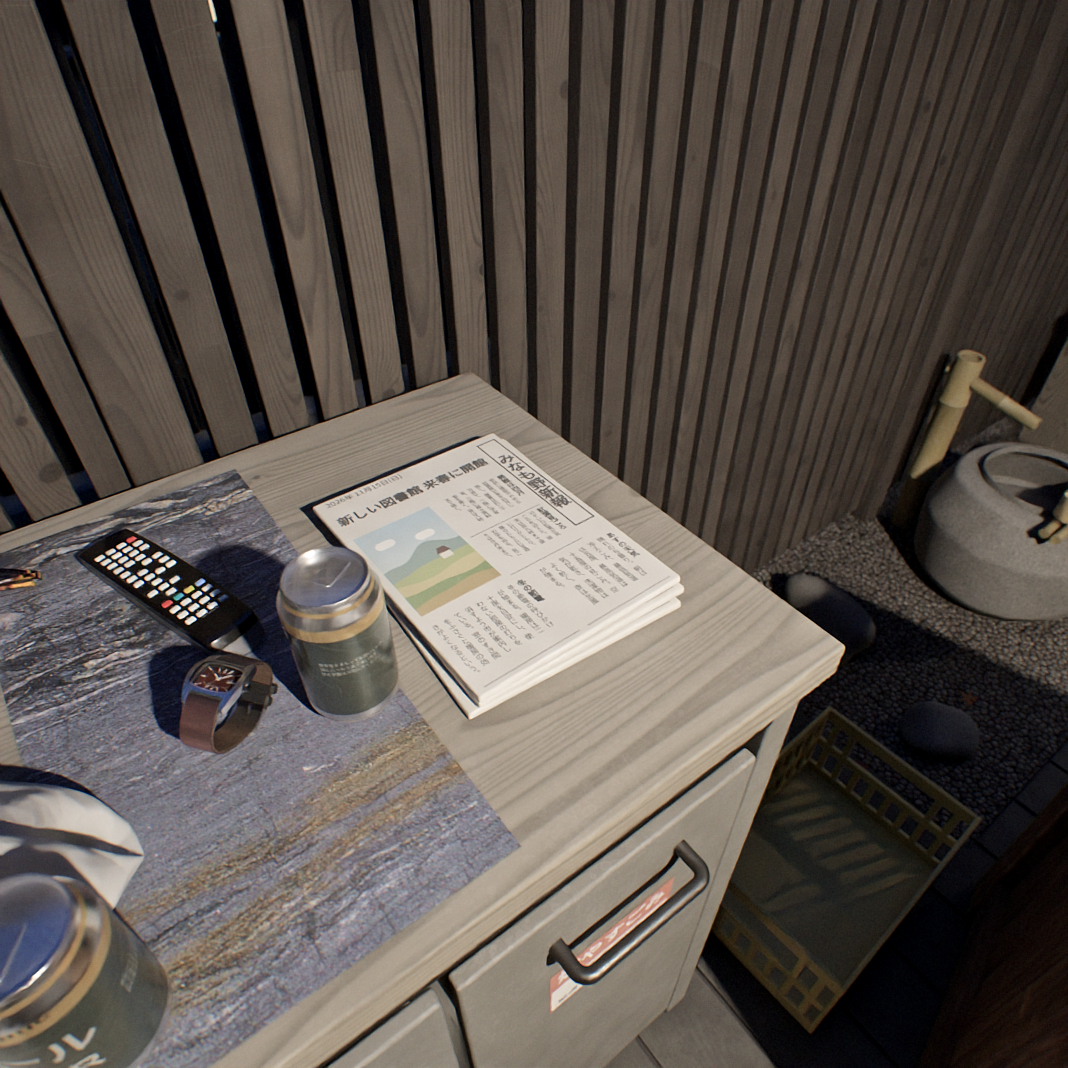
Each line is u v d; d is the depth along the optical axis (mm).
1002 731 1595
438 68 736
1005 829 1427
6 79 531
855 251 1389
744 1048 1154
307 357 832
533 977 623
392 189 776
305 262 761
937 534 1810
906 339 1708
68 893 320
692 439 1376
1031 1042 715
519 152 841
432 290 871
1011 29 1291
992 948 1123
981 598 1769
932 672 1713
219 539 674
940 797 1271
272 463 763
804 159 1146
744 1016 1186
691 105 956
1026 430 2409
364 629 470
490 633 569
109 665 565
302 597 458
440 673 558
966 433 2303
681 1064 1137
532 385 1072
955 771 1521
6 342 2127
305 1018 393
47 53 537
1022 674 1712
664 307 1147
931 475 1966
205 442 2639
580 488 739
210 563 650
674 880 736
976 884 1348
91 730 522
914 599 1887
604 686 559
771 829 1414
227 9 617
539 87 813
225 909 433
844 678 1697
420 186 792
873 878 1346
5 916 315
